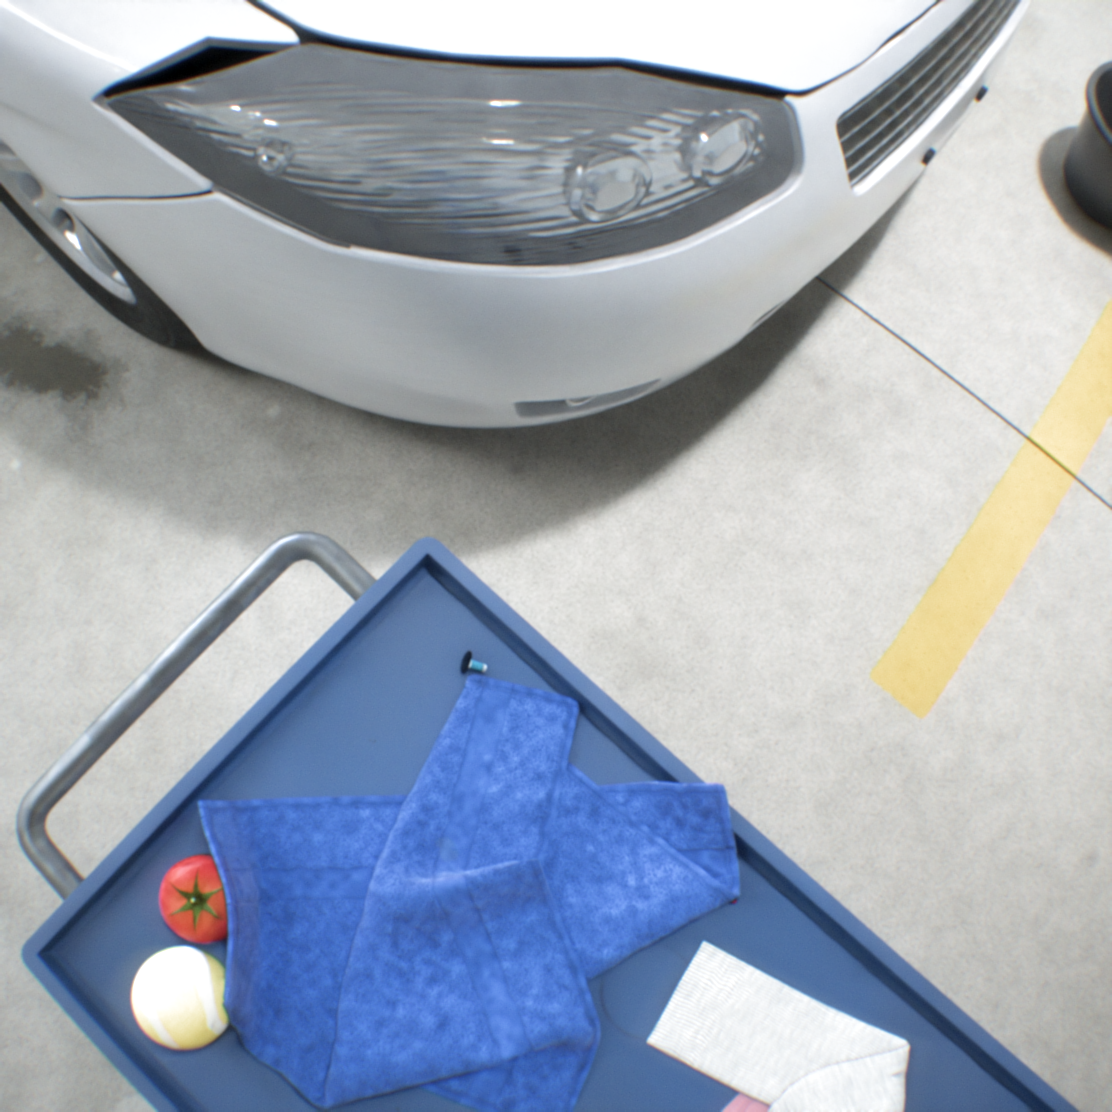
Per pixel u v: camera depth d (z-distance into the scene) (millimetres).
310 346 1111
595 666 1488
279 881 625
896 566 1554
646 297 1005
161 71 1010
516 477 1571
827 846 1422
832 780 1451
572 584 1524
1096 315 1719
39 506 1526
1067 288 1733
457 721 651
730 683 1489
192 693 1451
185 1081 585
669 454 1593
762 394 1632
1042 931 1390
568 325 1013
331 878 627
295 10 789
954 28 1062
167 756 1421
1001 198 1787
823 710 1481
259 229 899
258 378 1606
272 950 611
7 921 1333
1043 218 1780
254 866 622
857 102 980
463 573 672
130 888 621
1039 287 1729
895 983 621
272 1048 585
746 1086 596
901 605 1535
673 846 641
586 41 829
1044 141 1843
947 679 1503
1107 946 1383
